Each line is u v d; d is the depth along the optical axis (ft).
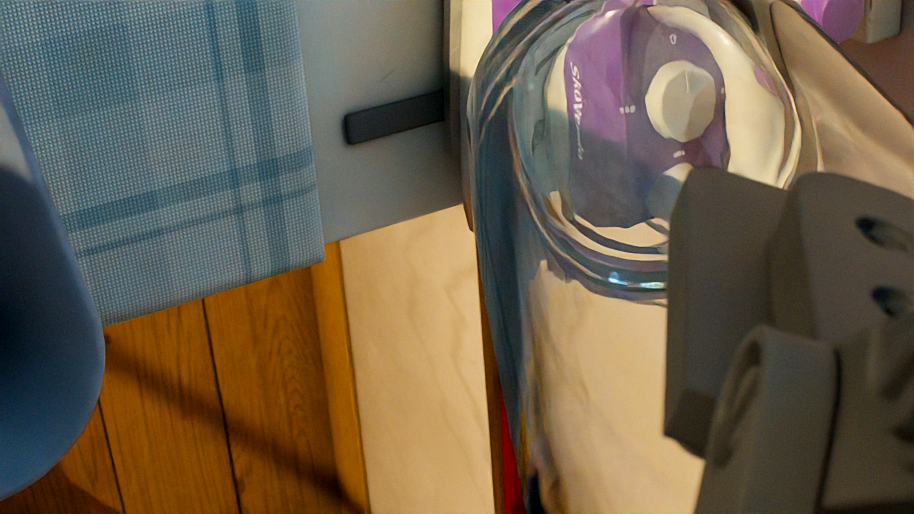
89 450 4.743
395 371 4.446
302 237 1.500
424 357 4.167
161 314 4.682
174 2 1.325
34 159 0.836
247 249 1.471
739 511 0.269
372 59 1.521
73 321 0.896
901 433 0.228
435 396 4.171
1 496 0.905
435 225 3.807
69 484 4.752
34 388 0.924
